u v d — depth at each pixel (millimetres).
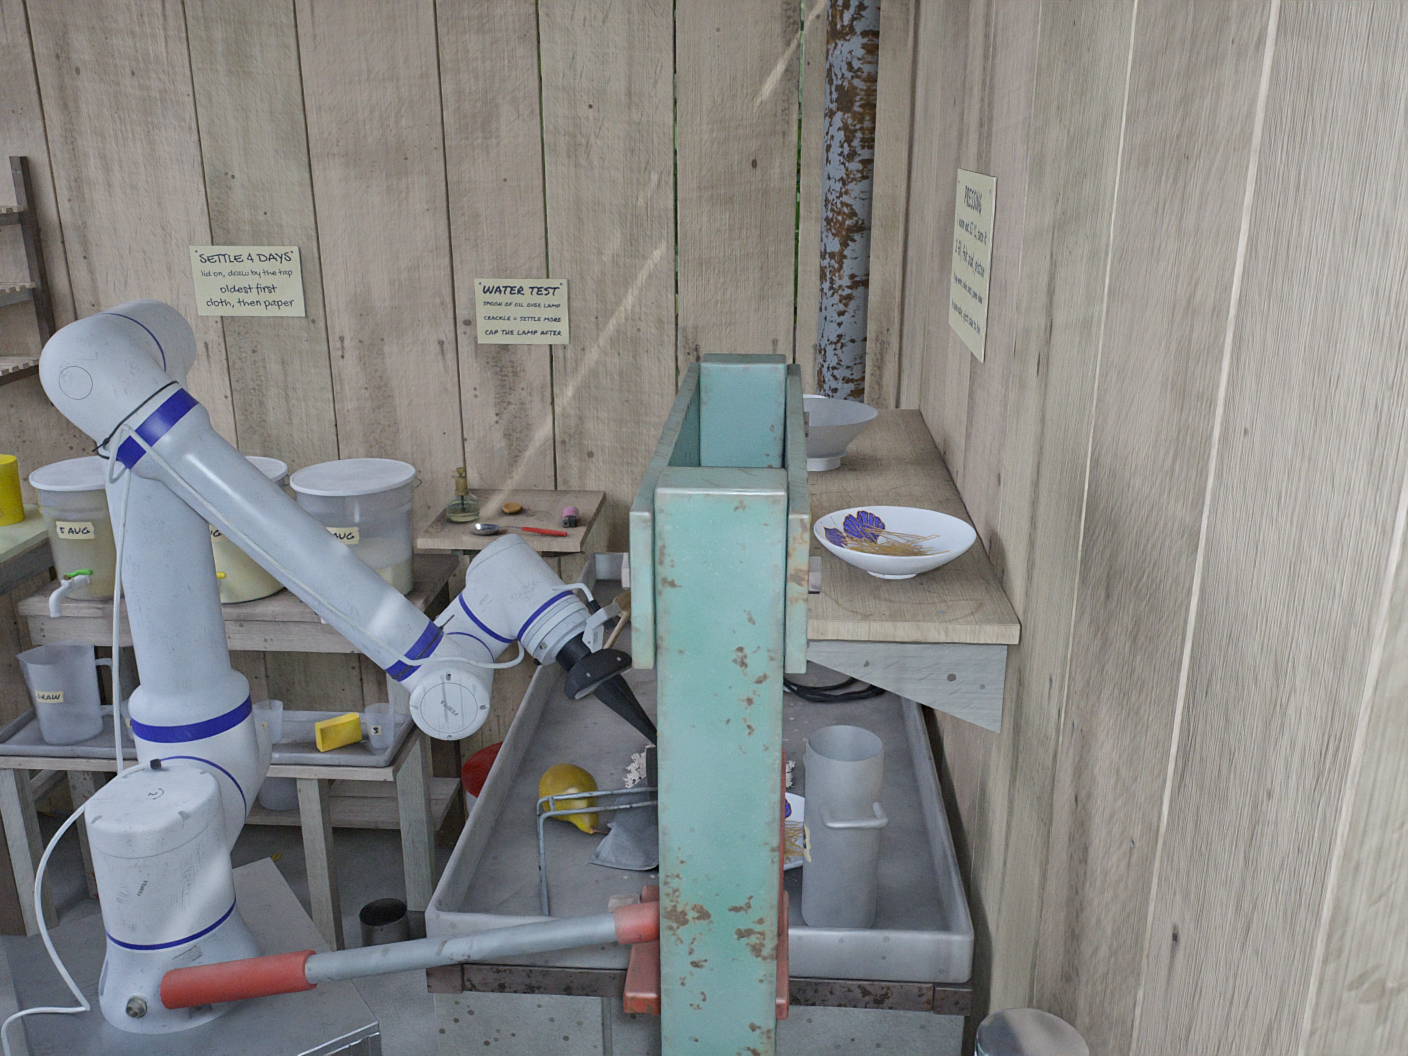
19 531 2777
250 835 3177
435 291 2753
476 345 2787
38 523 2833
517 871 1579
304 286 2769
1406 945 483
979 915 1463
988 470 1460
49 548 2864
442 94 2620
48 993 1599
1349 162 545
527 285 2731
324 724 2522
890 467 1809
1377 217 518
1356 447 533
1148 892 810
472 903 1514
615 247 2697
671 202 2659
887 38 2528
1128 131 894
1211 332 713
